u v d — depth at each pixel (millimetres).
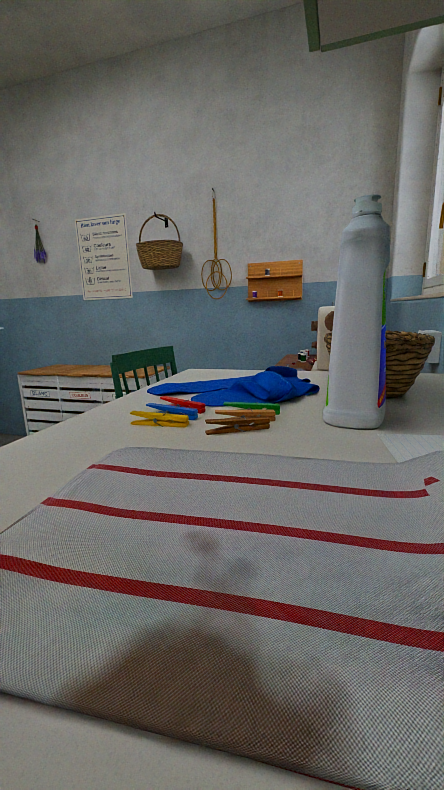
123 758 113
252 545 204
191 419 461
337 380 408
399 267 1911
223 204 2258
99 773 110
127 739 118
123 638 148
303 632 148
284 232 2186
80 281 2697
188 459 319
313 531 215
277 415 468
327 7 528
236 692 126
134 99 2281
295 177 2101
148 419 452
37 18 1953
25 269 2825
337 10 534
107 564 192
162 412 479
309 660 136
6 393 3180
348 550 197
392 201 1981
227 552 199
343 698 123
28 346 2987
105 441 394
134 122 2314
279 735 114
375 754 108
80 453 363
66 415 2486
